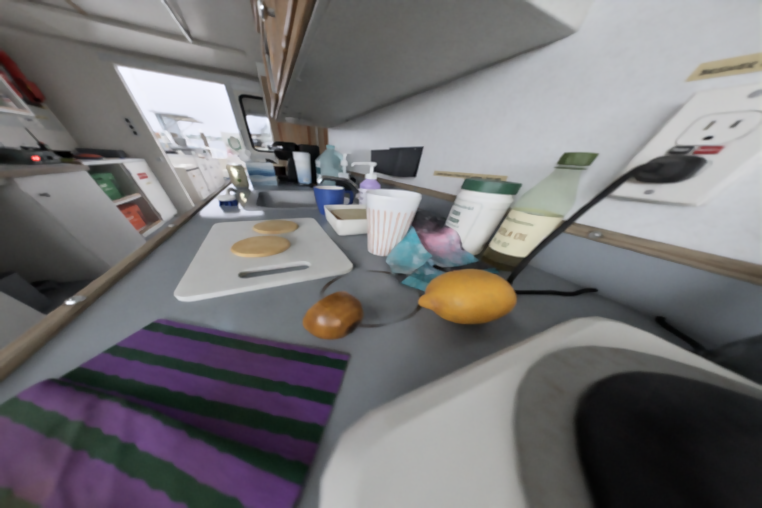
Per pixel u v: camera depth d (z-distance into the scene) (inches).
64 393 4.90
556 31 9.79
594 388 3.69
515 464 2.91
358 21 10.10
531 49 11.41
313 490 3.87
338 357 6.42
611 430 3.06
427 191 21.07
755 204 6.93
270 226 15.78
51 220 43.30
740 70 6.67
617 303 10.28
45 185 42.77
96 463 3.92
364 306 8.79
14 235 42.72
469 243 13.74
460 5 8.63
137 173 80.20
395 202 10.35
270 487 3.72
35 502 3.49
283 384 5.56
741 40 6.58
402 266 11.63
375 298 9.35
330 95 22.67
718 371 4.58
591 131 10.01
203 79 79.46
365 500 2.51
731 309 7.61
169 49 64.98
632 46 8.44
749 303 7.28
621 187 8.69
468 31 10.25
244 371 5.81
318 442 4.49
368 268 11.87
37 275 48.89
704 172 6.95
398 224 11.52
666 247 8.45
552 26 9.51
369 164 21.03
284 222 16.92
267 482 3.76
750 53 6.50
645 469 2.68
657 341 5.31
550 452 2.96
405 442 3.05
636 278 9.57
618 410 3.33
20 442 4.12
